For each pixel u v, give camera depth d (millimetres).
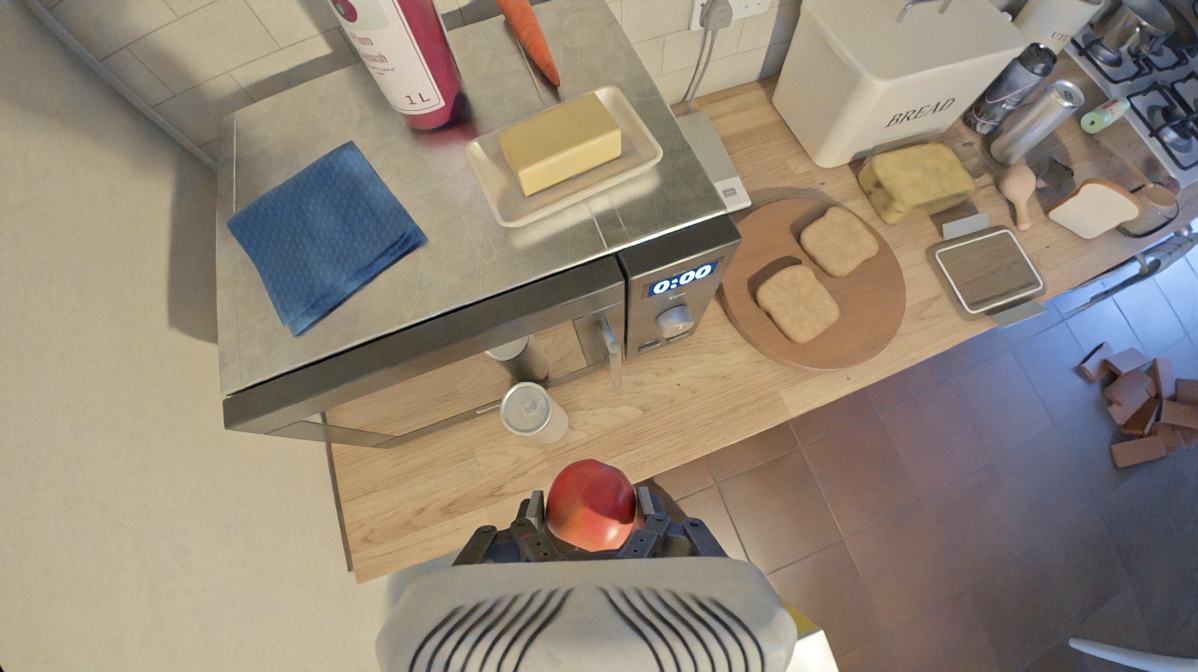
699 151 718
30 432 245
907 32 568
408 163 400
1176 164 693
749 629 81
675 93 758
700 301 480
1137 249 653
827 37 577
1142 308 1537
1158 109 750
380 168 400
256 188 401
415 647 75
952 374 1494
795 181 717
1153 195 583
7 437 225
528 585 86
